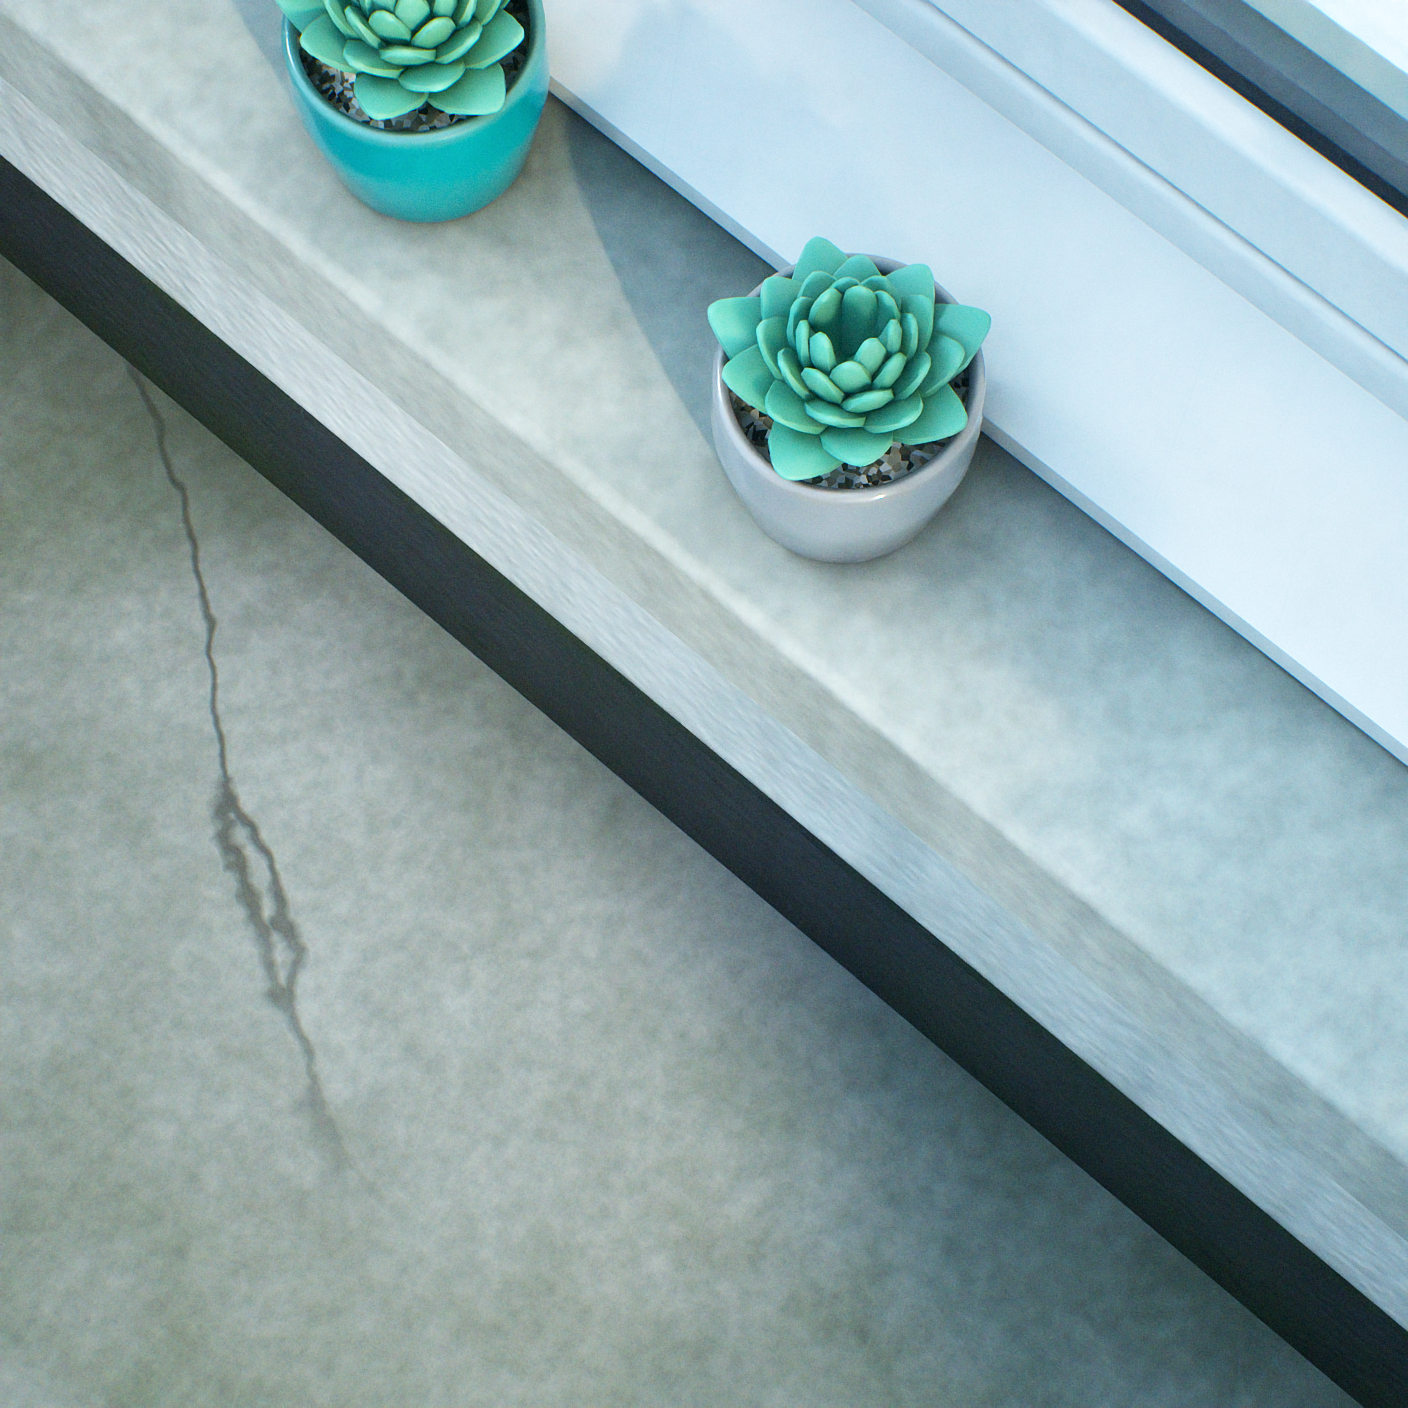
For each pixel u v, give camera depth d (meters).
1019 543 1.049
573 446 1.062
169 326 1.825
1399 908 1.007
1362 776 1.022
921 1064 1.808
